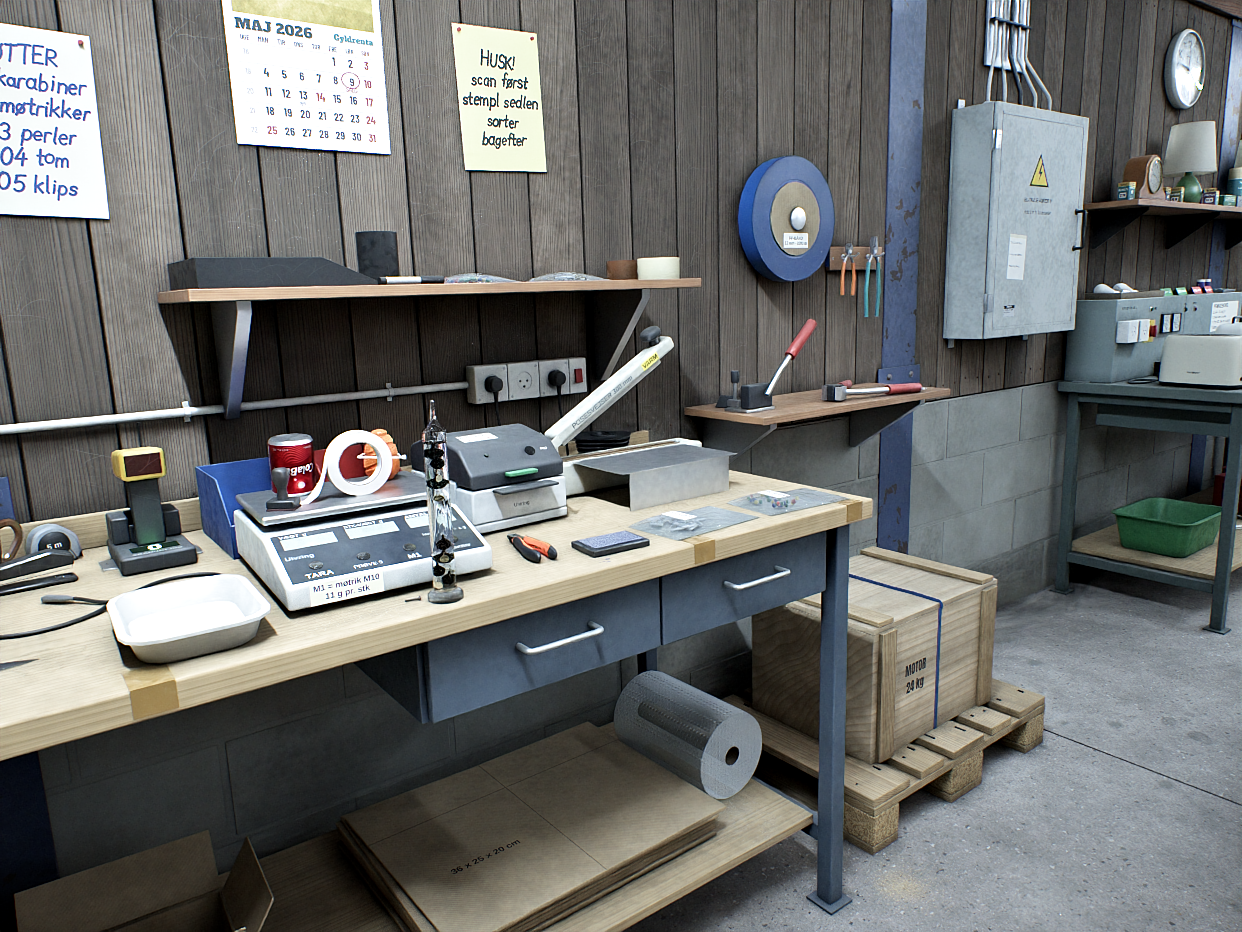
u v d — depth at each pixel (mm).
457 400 1968
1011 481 3468
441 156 1866
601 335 2136
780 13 2391
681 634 1485
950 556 3278
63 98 1454
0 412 1465
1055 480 3682
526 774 1918
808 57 2479
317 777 1891
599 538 1441
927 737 2274
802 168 2416
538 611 1301
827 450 2763
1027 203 2957
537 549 1417
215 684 1007
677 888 1647
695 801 1796
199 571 1378
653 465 1712
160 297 1550
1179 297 3698
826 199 2492
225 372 1608
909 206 2836
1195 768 2349
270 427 1731
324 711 1882
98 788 1635
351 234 1775
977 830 2114
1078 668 2974
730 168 2360
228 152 1618
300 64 1668
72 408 1527
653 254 2243
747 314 2473
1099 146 3522
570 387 2090
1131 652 3087
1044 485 3633
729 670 2631
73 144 1471
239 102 1614
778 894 1914
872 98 2665
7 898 1565
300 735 1855
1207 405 3164
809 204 2448
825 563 1692
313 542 1240
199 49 1567
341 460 1757
